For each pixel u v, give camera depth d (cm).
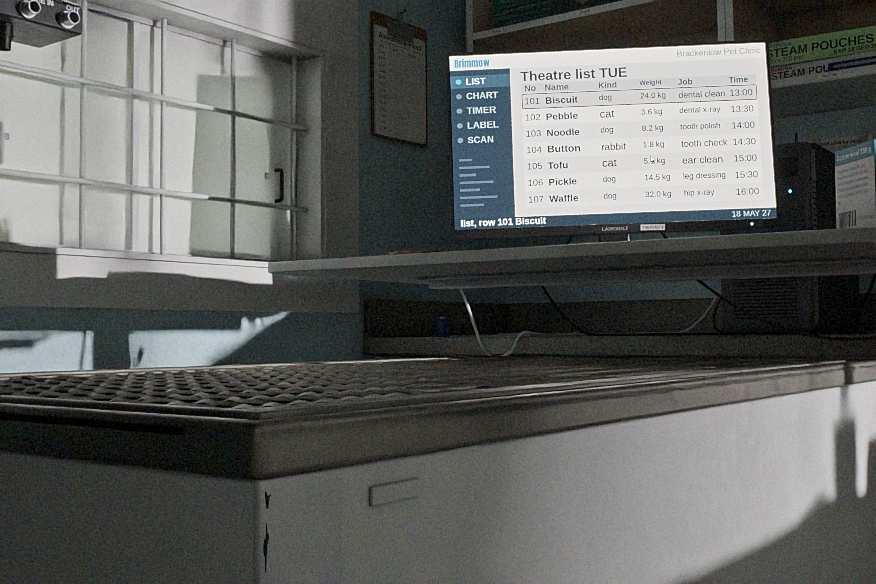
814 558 107.5
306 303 233.6
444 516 56.0
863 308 239.8
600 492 70.3
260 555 44.8
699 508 83.7
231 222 223.7
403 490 52.8
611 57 194.4
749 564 92.3
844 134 245.5
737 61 193.0
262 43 229.2
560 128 193.5
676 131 192.2
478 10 275.8
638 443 75.1
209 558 46.8
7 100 187.5
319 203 238.7
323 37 240.6
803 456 105.4
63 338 185.6
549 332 291.1
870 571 125.0
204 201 221.8
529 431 62.4
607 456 71.2
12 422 56.3
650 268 160.0
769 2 243.1
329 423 48.4
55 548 54.2
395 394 69.2
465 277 178.5
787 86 222.2
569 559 66.6
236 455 45.3
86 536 52.6
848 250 132.4
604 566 70.4
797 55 226.8
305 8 236.0
